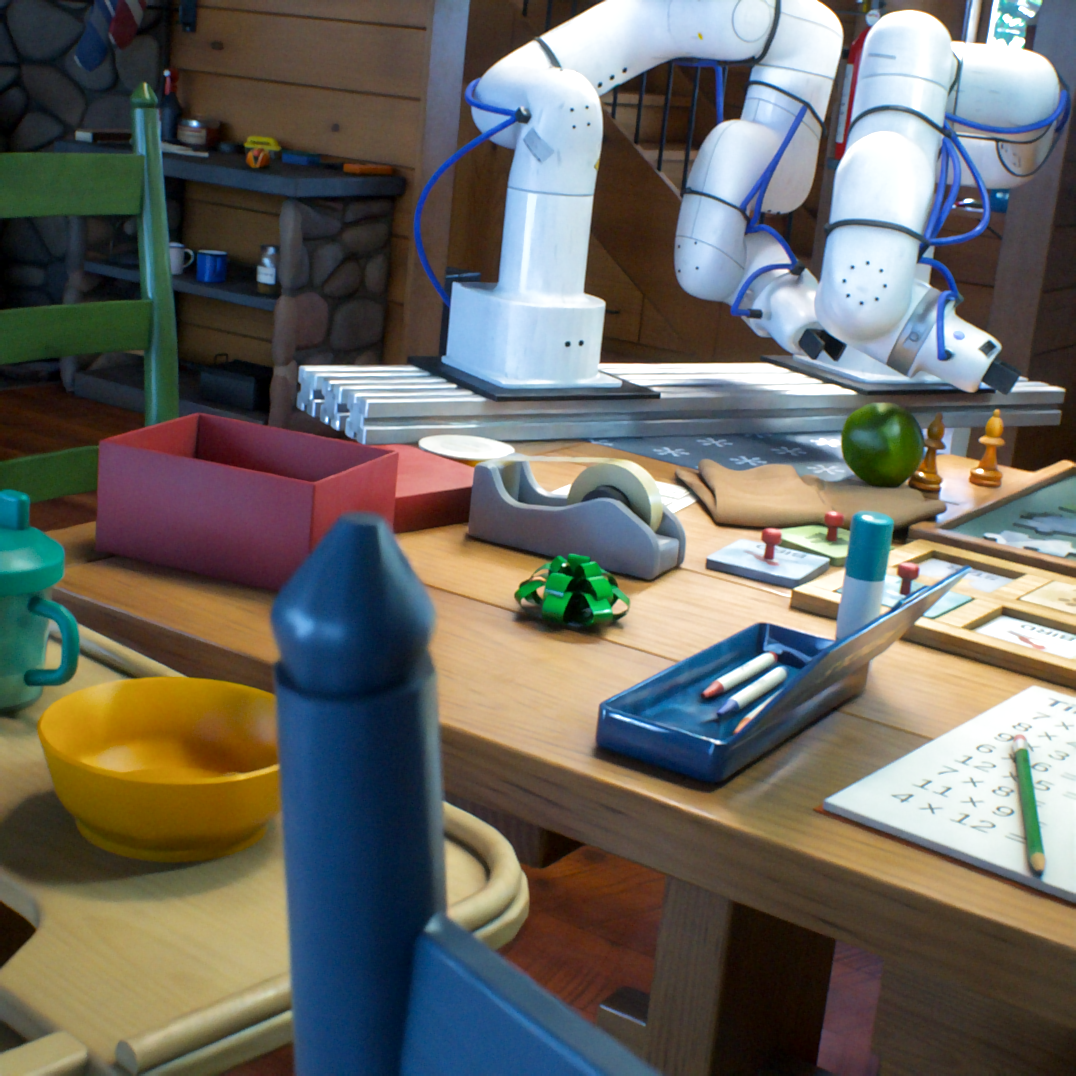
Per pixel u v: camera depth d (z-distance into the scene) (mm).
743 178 1698
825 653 849
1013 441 5218
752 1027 1377
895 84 1537
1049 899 811
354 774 314
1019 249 5122
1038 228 5082
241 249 5295
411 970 331
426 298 5019
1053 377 5414
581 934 2328
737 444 1705
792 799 893
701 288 1731
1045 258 5084
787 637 1086
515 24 6808
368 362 4982
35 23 5557
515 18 6804
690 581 1248
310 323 4741
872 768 943
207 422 1268
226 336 5382
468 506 1339
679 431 1714
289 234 4614
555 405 1636
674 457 1625
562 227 1632
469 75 6962
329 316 4820
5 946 1275
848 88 3975
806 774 926
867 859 833
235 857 789
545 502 1317
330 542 312
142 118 1937
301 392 1661
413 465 1380
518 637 1094
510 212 1647
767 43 1679
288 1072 1959
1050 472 1634
